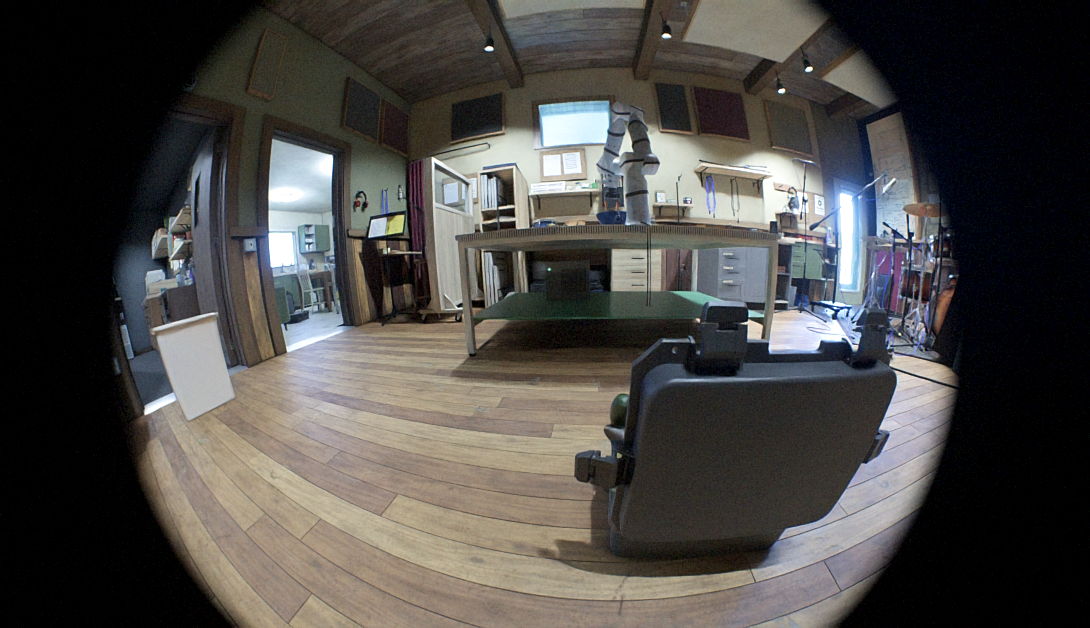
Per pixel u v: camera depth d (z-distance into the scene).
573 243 2.350
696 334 1.793
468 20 1.672
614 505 0.335
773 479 0.227
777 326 1.831
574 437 0.812
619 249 2.640
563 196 3.148
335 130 1.971
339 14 1.106
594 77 2.641
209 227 1.062
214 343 0.810
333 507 0.479
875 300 1.379
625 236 1.288
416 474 0.646
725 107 2.352
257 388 1.067
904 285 1.093
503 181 2.874
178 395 0.579
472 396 1.111
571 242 2.204
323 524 0.421
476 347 1.779
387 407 1.004
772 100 2.155
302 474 0.562
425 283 2.932
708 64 2.093
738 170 2.420
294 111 1.426
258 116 1.106
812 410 0.195
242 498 0.397
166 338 0.535
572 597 0.325
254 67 0.837
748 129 2.359
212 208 1.053
